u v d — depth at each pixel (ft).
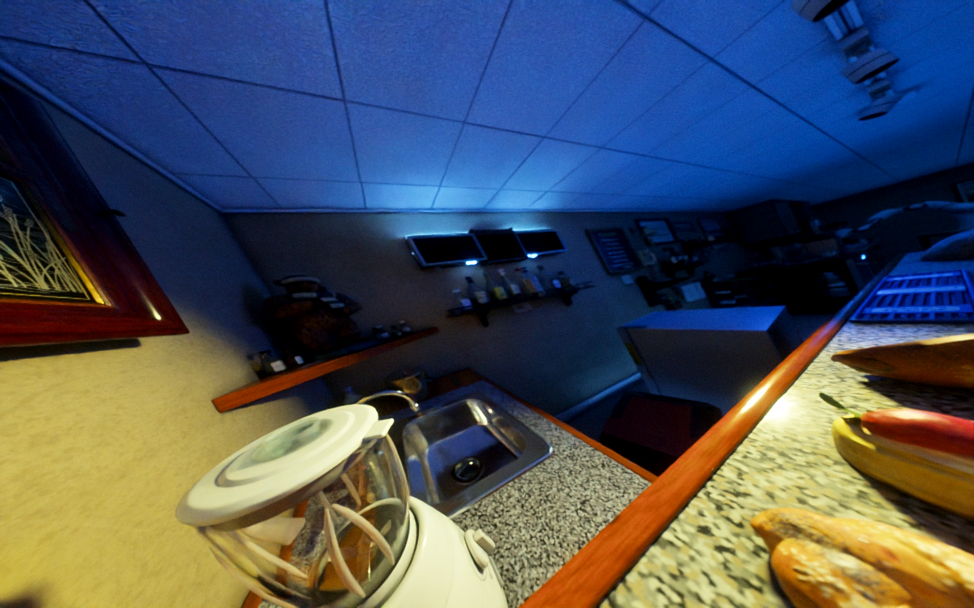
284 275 2.731
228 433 1.179
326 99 1.598
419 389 2.496
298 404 1.924
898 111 3.443
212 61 1.268
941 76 2.765
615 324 4.956
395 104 1.735
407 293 3.278
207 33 1.154
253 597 0.861
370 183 2.654
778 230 7.729
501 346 3.738
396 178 2.654
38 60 1.133
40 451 0.627
